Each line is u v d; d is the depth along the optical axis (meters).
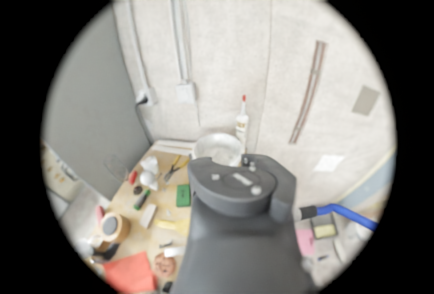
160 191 0.449
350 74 0.268
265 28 0.285
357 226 0.544
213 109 0.553
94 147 0.362
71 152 0.259
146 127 0.705
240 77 0.430
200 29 0.325
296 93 0.400
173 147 0.673
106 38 0.287
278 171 0.073
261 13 0.252
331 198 0.862
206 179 0.070
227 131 0.621
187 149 0.654
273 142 0.585
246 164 0.134
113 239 0.232
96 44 0.258
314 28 0.224
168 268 0.221
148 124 0.705
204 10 0.273
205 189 0.059
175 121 0.644
